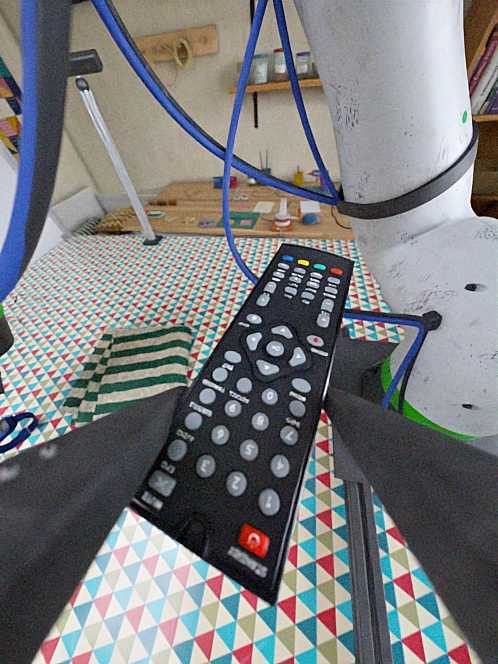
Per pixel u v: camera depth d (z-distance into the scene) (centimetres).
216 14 100.0
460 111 17.0
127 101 133.7
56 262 78.4
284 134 129.3
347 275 12.6
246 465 6.7
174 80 121.4
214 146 19.2
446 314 19.7
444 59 14.7
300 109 19.8
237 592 26.1
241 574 5.3
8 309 63.9
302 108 19.7
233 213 123.8
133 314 58.0
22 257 6.5
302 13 15.0
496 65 79.8
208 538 5.6
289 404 8.0
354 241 70.8
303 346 9.5
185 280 65.3
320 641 23.4
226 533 5.7
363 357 40.6
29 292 68.3
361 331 48.6
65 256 80.5
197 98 125.3
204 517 5.9
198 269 68.2
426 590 24.9
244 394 8.0
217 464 6.7
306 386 8.2
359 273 60.8
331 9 13.6
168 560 28.4
